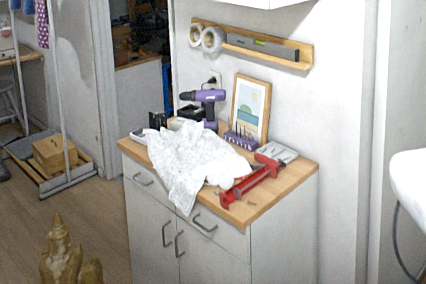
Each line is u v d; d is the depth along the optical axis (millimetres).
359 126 1468
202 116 1961
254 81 1748
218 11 1870
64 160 2846
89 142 3018
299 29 1580
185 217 1539
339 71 1488
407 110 1682
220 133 1844
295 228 1537
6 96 3616
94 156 2997
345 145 1520
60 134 3061
